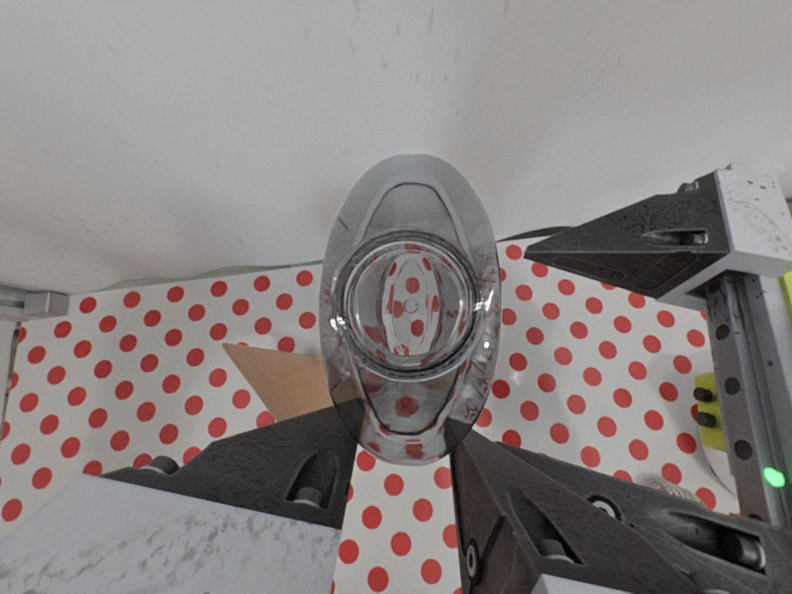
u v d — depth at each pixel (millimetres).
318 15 142
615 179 326
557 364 387
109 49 139
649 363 386
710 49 182
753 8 161
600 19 150
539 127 218
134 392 382
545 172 273
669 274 125
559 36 157
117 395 381
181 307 409
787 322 102
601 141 249
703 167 302
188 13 131
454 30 153
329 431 82
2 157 193
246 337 398
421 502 349
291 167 236
